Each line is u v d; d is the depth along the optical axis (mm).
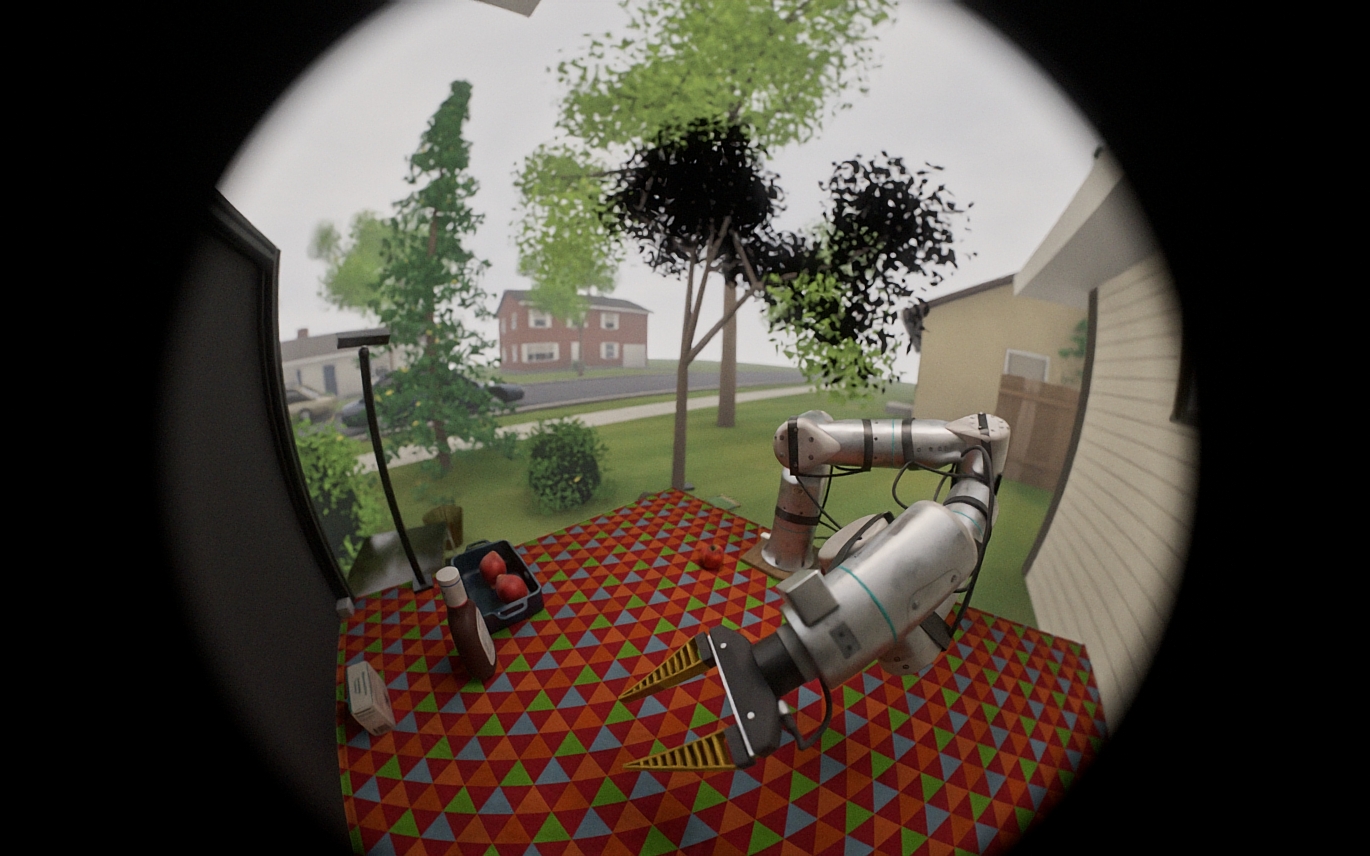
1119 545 512
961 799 154
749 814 236
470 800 205
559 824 209
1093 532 759
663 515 1091
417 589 585
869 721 347
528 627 567
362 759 183
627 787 279
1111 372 719
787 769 297
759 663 225
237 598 128
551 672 468
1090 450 934
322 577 406
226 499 155
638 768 191
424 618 519
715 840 202
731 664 249
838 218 1377
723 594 710
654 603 678
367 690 259
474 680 412
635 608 659
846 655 191
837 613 211
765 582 749
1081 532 880
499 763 277
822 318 1254
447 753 263
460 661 443
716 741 190
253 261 187
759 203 1890
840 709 385
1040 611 1054
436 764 238
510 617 510
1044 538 1338
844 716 369
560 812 226
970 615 512
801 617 215
